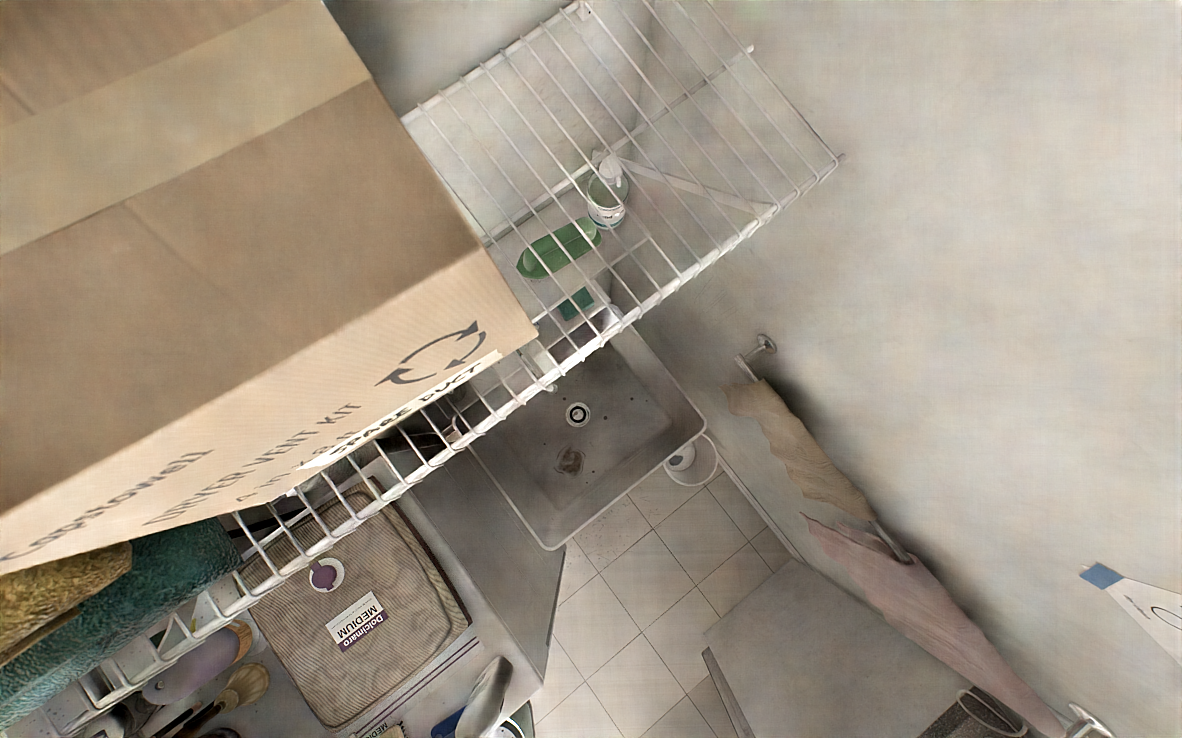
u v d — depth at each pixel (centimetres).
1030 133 30.1
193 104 18.5
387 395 28.4
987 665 74.8
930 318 46.0
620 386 143.3
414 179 18.5
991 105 30.8
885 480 77.3
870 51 34.7
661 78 57.5
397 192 18.4
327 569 87.1
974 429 51.5
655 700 184.0
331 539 35.9
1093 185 29.3
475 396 110.7
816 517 127.1
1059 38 26.6
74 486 17.2
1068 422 41.5
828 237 50.4
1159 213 27.9
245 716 90.4
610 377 143.5
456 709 91.5
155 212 18.0
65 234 17.8
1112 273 31.5
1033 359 40.0
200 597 92.5
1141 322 32.1
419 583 88.9
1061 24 26.2
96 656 30.9
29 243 17.7
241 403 18.4
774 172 51.0
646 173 57.6
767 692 140.2
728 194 45.5
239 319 17.6
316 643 87.0
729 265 73.5
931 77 32.5
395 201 18.4
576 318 113.9
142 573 30.3
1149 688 58.2
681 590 189.2
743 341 88.8
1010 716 104.2
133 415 17.1
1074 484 45.6
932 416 55.9
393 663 87.1
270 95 18.7
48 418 17.0
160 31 18.8
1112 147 27.6
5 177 17.9
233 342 17.5
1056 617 63.5
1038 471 48.1
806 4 36.5
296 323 17.7
